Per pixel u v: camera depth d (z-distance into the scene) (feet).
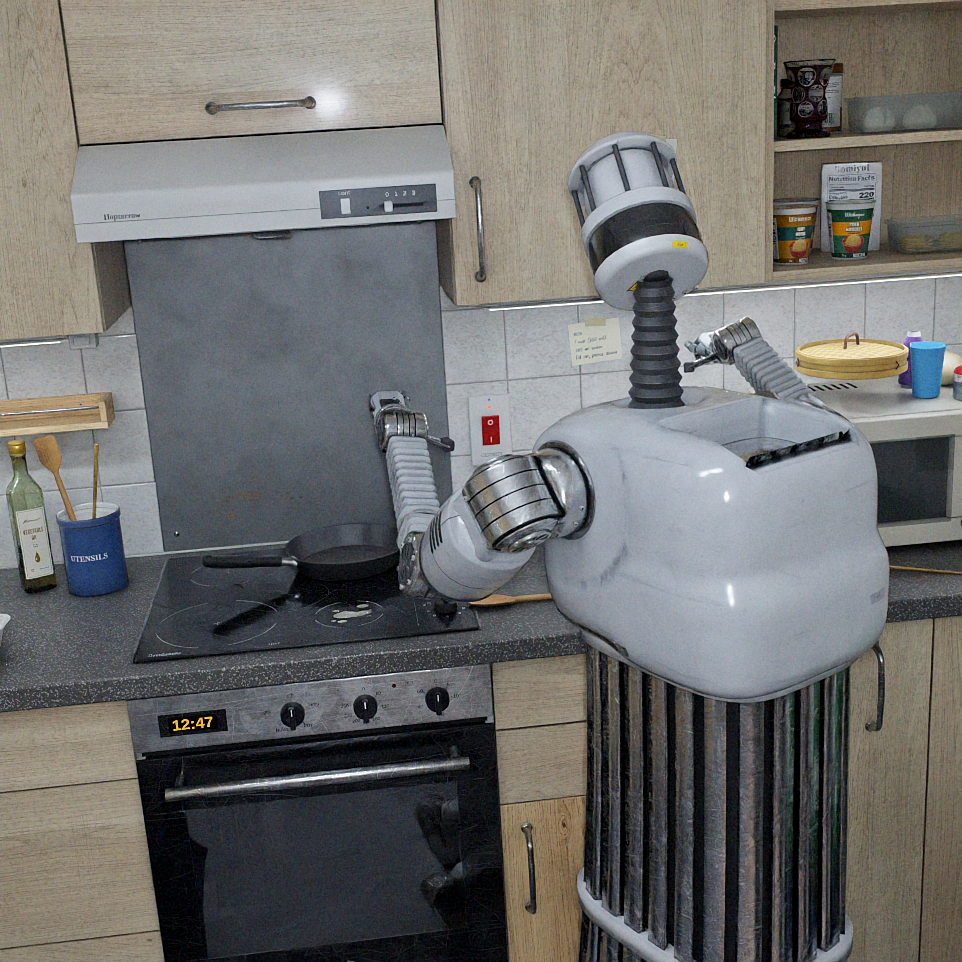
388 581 7.898
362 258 8.330
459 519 5.121
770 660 4.641
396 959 7.510
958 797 7.744
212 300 8.291
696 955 5.338
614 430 4.965
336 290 8.365
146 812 7.075
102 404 8.104
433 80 7.071
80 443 8.443
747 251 7.533
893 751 7.606
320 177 6.688
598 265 5.131
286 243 8.249
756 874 5.009
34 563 8.054
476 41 7.043
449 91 7.097
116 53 6.847
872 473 4.885
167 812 7.091
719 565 4.579
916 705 7.540
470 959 7.569
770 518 4.563
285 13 6.891
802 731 4.958
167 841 7.137
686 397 5.400
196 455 8.550
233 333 8.363
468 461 8.783
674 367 5.190
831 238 7.990
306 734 7.061
